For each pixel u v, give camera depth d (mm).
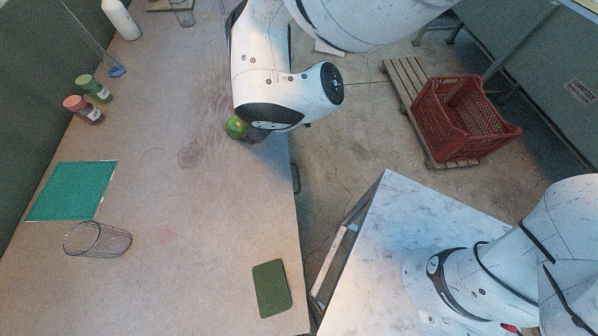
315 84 306
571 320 185
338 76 335
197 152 611
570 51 1114
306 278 1198
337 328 456
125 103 701
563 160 1585
